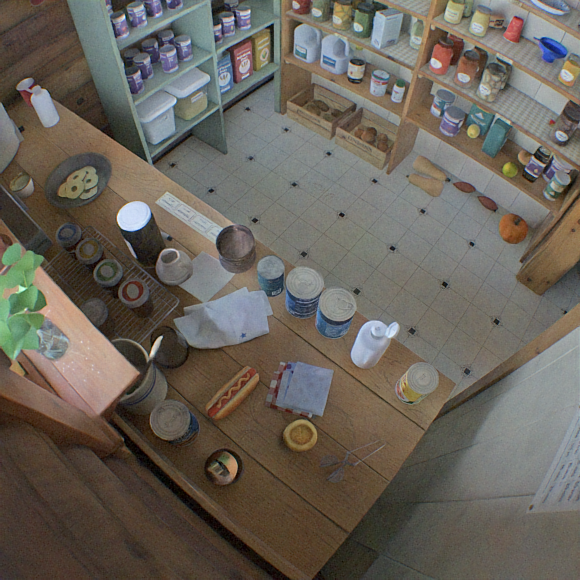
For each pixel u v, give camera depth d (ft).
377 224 7.694
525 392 3.103
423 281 7.183
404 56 6.146
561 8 4.136
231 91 7.420
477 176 7.899
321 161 8.367
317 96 9.107
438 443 4.756
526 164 6.401
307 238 7.527
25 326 1.829
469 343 6.681
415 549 2.819
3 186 4.307
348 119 8.317
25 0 4.065
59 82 5.381
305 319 3.623
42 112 4.510
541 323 6.850
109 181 4.298
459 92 5.797
